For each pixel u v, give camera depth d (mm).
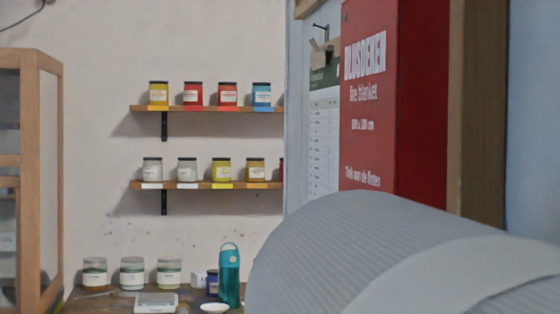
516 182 468
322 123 1030
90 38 2887
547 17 431
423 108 546
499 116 480
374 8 598
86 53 2887
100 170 2910
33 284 2309
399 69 543
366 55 620
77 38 2881
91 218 2913
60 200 2848
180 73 2932
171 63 2926
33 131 2291
